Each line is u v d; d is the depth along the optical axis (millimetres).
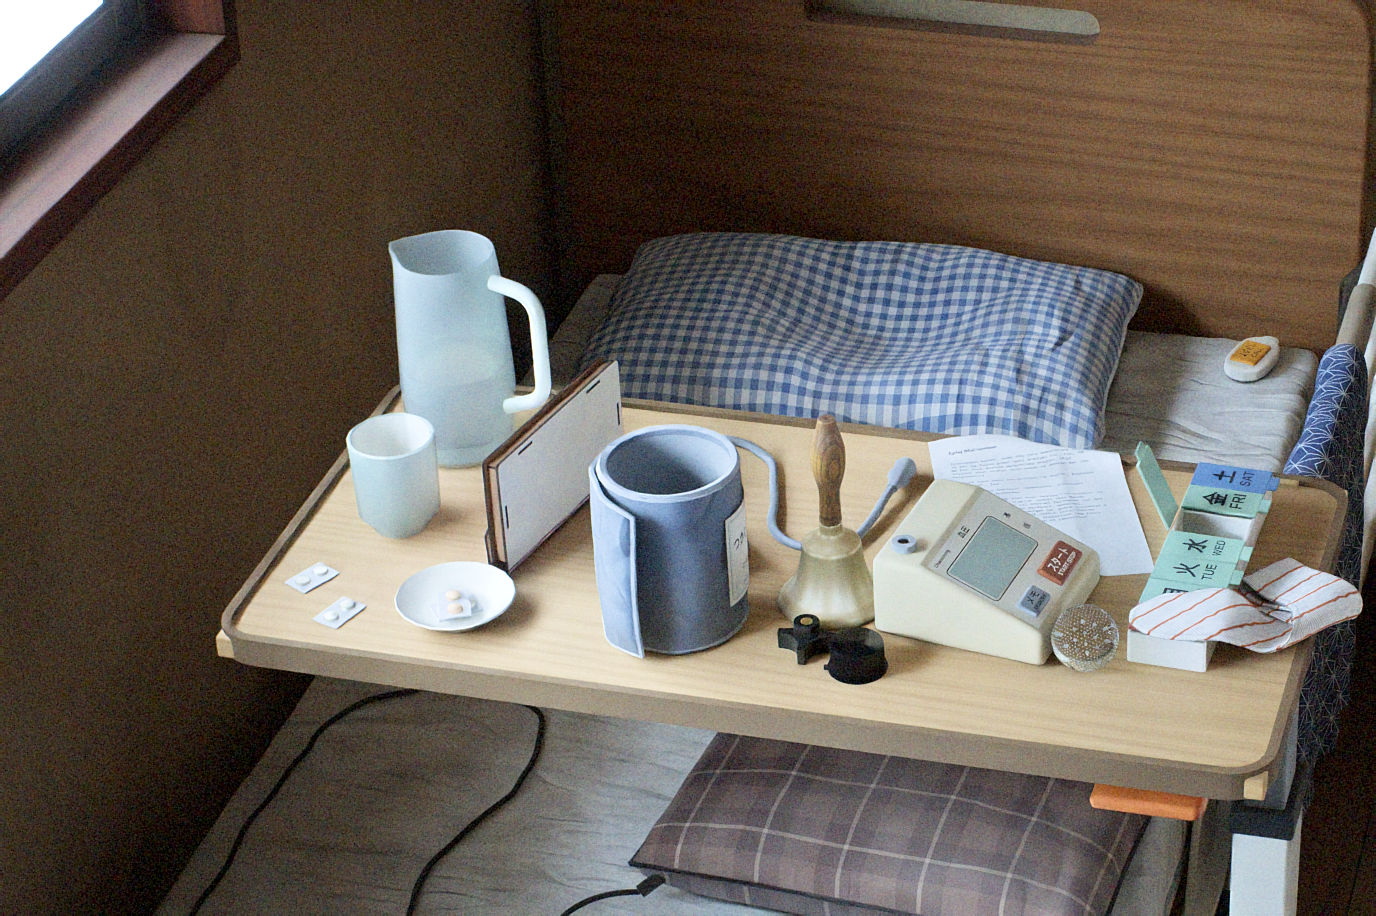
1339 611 2476
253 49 2964
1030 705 2400
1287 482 2641
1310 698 2901
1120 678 2428
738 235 3541
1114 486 2645
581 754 2972
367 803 2912
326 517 2616
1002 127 3548
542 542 2575
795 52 3555
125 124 2718
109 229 2734
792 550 2572
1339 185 3494
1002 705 2401
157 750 2953
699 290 3434
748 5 3536
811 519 2608
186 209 2875
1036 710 2395
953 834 2730
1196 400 3479
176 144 2837
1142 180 3545
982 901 2691
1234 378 3506
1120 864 2756
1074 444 3299
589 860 2842
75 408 2716
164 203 2830
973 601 2426
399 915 2781
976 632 2438
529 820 2888
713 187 3670
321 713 3026
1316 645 2880
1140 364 3540
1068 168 3557
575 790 2926
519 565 2557
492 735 2997
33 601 2684
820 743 2391
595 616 2498
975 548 2464
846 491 2642
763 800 2773
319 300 3190
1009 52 3497
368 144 3256
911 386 3318
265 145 3019
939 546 2453
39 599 2694
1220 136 3495
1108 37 3462
